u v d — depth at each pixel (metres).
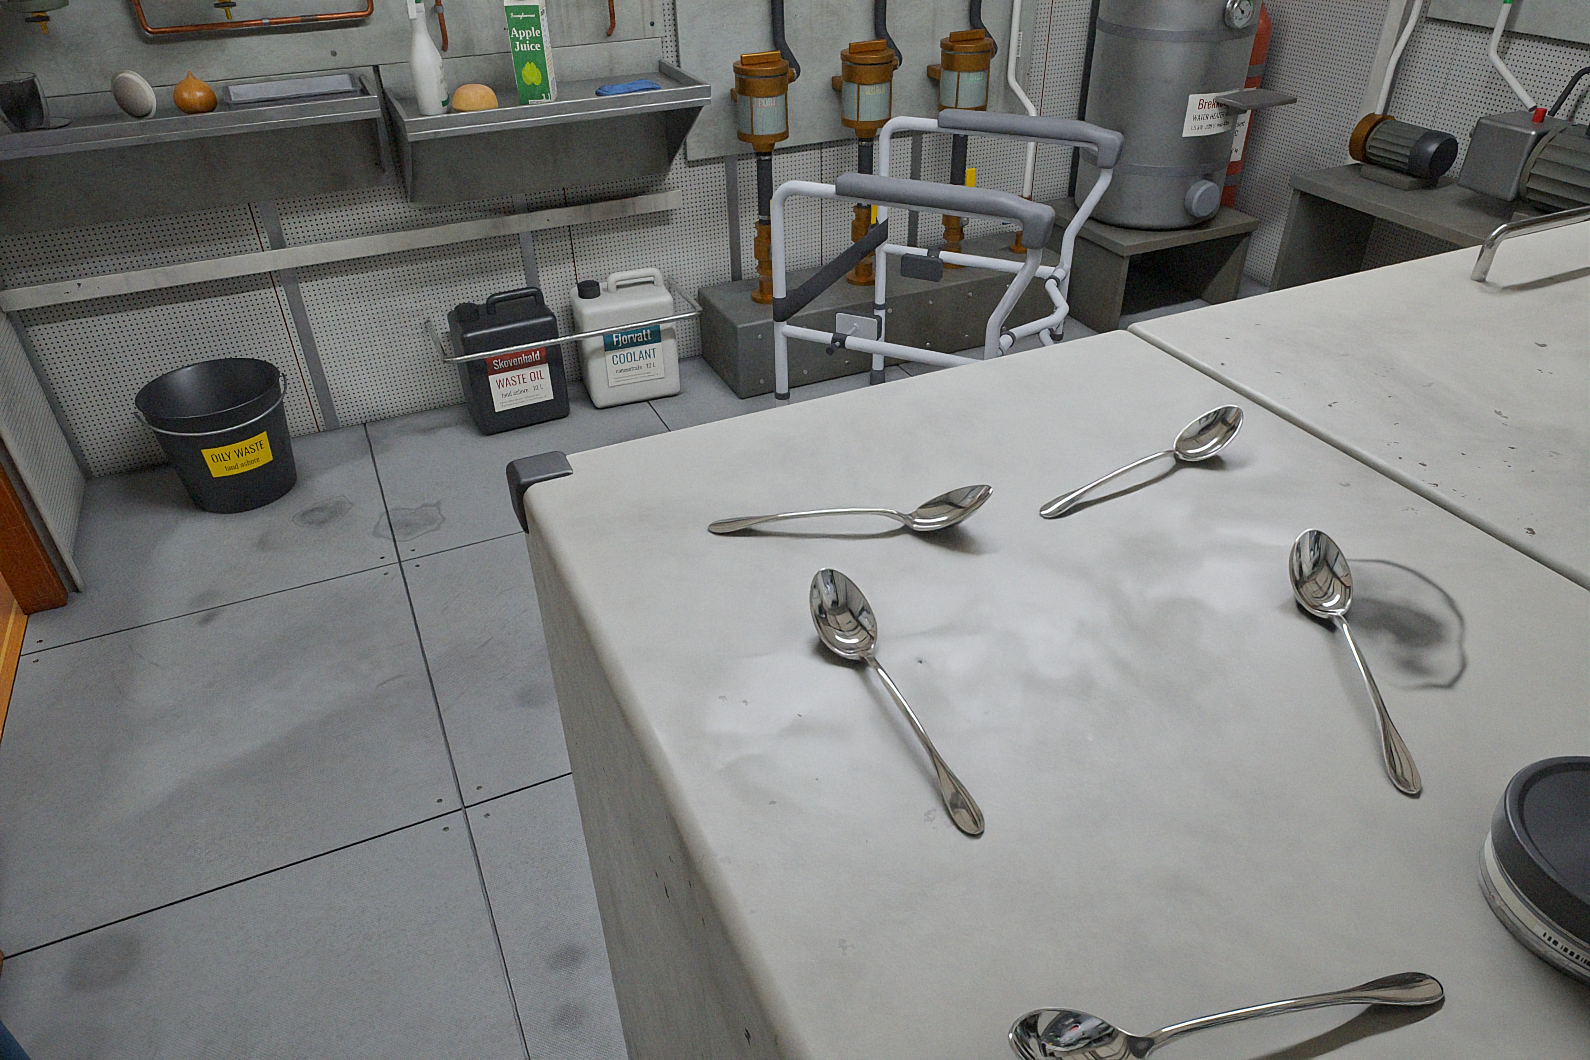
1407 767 0.389
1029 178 2.845
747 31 2.496
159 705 1.806
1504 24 2.354
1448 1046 0.306
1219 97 2.652
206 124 1.964
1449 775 0.390
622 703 0.435
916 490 0.557
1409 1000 0.314
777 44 2.501
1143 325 0.725
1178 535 0.519
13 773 1.684
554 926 1.436
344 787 1.647
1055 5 2.813
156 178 2.160
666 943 0.487
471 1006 1.343
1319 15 2.854
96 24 1.995
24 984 1.379
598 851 0.684
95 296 2.203
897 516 0.525
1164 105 2.668
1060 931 0.340
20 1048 1.203
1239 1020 0.304
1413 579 0.487
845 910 0.348
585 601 0.486
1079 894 0.351
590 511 0.547
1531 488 0.548
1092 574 0.495
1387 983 0.318
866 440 0.602
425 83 2.098
